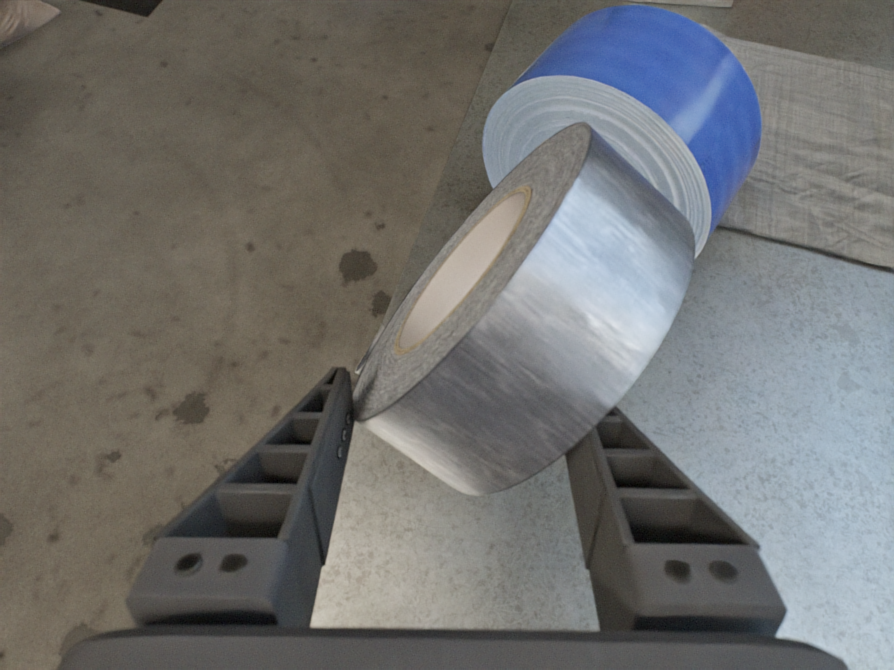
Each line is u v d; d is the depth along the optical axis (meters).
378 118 1.668
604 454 0.132
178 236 1.478
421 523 0.302
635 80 0.259
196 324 1.367
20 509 1.177
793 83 0.445
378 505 0.306
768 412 0.331
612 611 0.117
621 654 0.088
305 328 1.366
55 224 1.491
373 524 0.302
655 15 0.281
